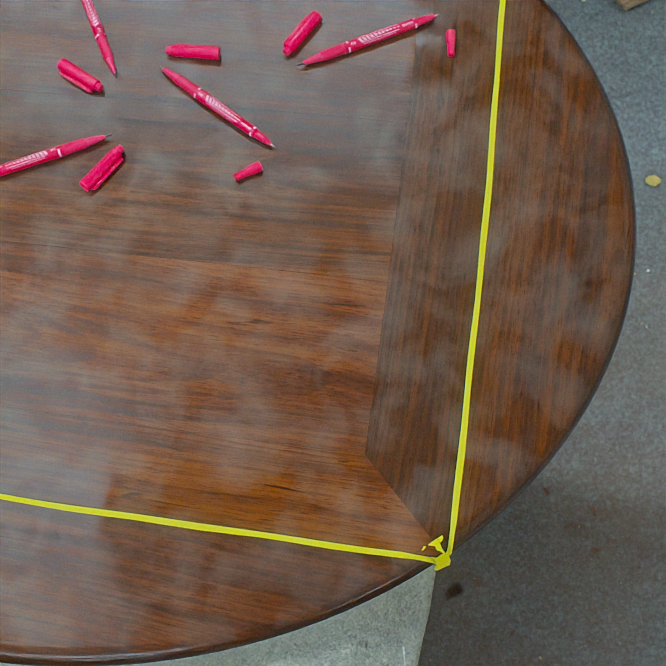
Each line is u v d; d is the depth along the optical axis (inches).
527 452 36.29
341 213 39.96
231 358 38.68
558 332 37.49
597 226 38.56
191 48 42.59
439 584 65.99
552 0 78.24
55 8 44.52
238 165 41.11
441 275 38.70
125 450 38.08
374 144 40.70
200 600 36.08
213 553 36.53
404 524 36.04
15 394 39.25
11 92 43.44
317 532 36.33
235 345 38.82
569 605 64.54
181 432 38.04
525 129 40.14
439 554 35.70
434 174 40.00
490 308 38.08
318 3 43.03
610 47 76.41
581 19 77.44
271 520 36.65
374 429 37.22
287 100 41.76
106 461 38.03
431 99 41.02
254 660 36.79
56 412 38.84
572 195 39.06
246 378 38.38
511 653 64.08
